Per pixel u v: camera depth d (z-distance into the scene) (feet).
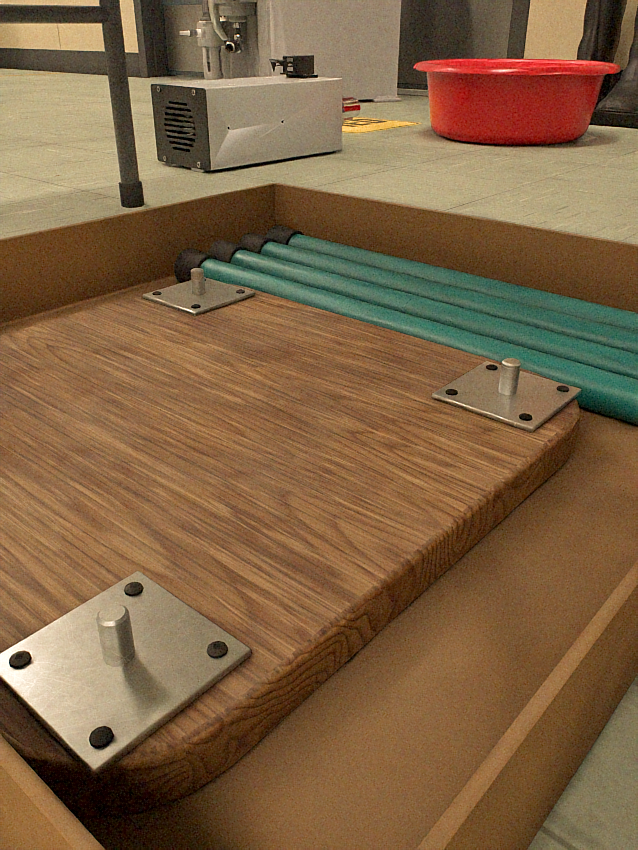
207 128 3.737
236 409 1.289
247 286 1.940
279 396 1.333
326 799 0.726
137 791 0.692
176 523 0.995
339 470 1.112
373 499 1.044
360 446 1.175
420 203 3.221
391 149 4.605
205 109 3.694
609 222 2.910
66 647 0.784
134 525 0.991
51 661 0.767
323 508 1.025
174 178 3.750
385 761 0.763
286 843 0.687
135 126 5.656
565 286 1.895
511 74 4.367
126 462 1.133
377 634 0.922
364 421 1.249
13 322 1.884
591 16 6.012
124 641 0.750
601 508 1.160
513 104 4.524
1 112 6.565
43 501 1.041
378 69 7.218
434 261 2.129
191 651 0.779
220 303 1.749
